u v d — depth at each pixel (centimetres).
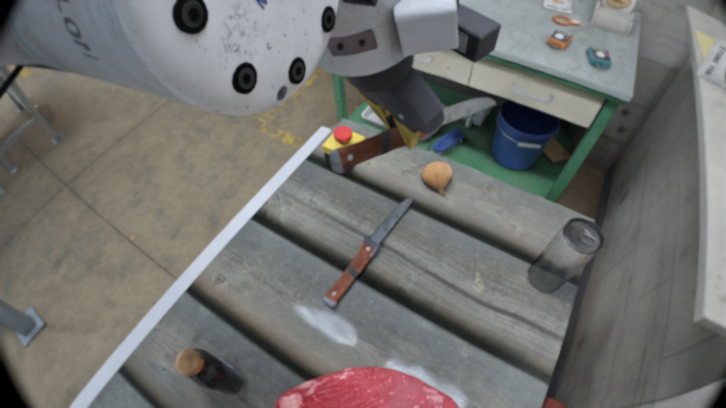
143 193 184.6
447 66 120.2
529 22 114.4
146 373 53.3
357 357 54.7
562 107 107.9
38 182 192.6
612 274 117.4
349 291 61.1
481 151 168.2
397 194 73.2
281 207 72.1
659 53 128.9
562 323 56.4
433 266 63.4
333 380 51.3
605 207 158.8
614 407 76.0
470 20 27.8
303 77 14.0
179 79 9.6
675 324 68.6
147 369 53.6
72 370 129.7
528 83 108.5
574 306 139.9
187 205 179.0
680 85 121.3
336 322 58.0
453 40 21.0
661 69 132.6
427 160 78.5
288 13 12.0
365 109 181.8
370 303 59.8
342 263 64.3
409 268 63.3
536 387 50.9
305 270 63.7
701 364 53.5
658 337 72.8
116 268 158.2
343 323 57.9
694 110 101.5
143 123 218.9
